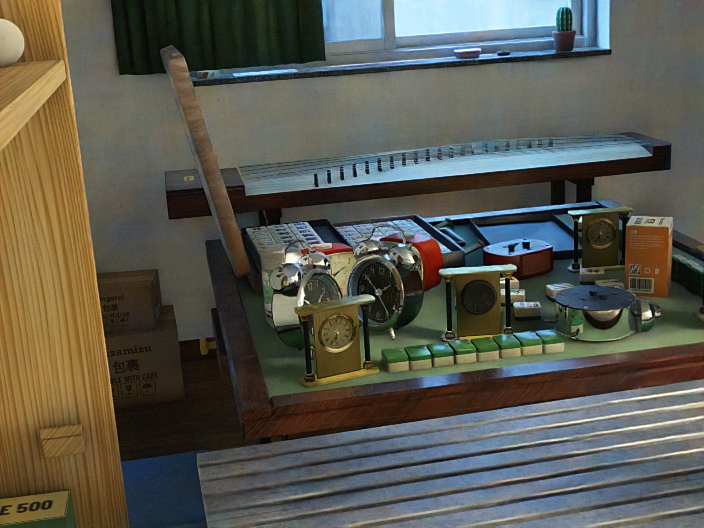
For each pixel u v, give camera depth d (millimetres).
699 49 3621
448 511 937
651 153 3306
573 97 3584
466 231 2074
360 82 3435
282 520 941
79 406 1014
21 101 619
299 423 1267
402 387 1292
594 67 3568
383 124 3487
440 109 3509
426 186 3178
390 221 2063
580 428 1079
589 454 1032
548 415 1125
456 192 3599
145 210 3419
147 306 3180
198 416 3129
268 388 1346
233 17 3200
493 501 945
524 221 2107
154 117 3344
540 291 1671
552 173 3248
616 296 1467
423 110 3499
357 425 1284
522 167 3232
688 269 1618
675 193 3752
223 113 3380
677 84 3641
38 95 707
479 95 3521
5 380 993
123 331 3198
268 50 3247
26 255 965
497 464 1013
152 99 3327
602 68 3575
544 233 2007
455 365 1385
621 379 1332
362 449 1062
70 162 950
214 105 3368
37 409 1007
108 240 3423
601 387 1330
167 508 1662
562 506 928
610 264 1770
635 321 1509
